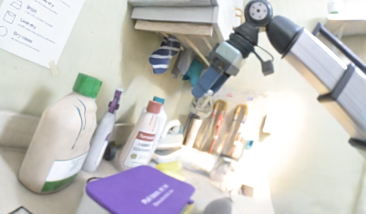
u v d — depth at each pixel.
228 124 0.738
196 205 0.248
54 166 0.254
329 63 0.150
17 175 0.265
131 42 0.699
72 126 0.286
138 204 0.147
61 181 0.262
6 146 0.358
